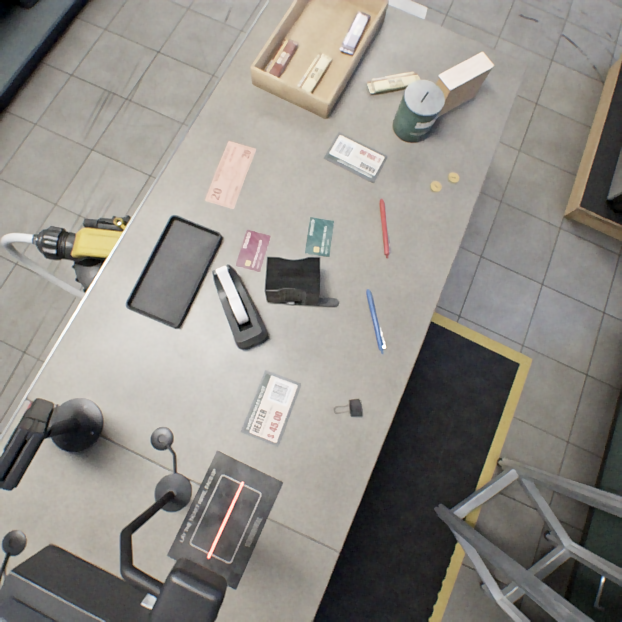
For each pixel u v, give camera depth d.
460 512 1.428
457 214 0.827
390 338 0.762
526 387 1.684
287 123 0.851
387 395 0.738
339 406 0.723
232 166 0.819
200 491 0.682
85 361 0.721
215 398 0.720
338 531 0.683
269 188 0.816
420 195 0.831
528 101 2.004
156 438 0.696
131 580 0.408
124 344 0.731
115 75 1.903
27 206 1.735
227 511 0.678
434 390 1.657
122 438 0.696
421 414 1.632
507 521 1.563
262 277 0.774
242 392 0.725
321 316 0.764
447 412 1.640
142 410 0.708
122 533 0.477
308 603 0.657
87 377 0.715
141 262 0.767
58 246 0.983
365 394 0.736
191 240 0.778
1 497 0.665
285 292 0.712
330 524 0.685
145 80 1.906
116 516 0.669
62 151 1.801
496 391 1.669
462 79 0.790
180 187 0.805
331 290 0.776
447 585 1.499
